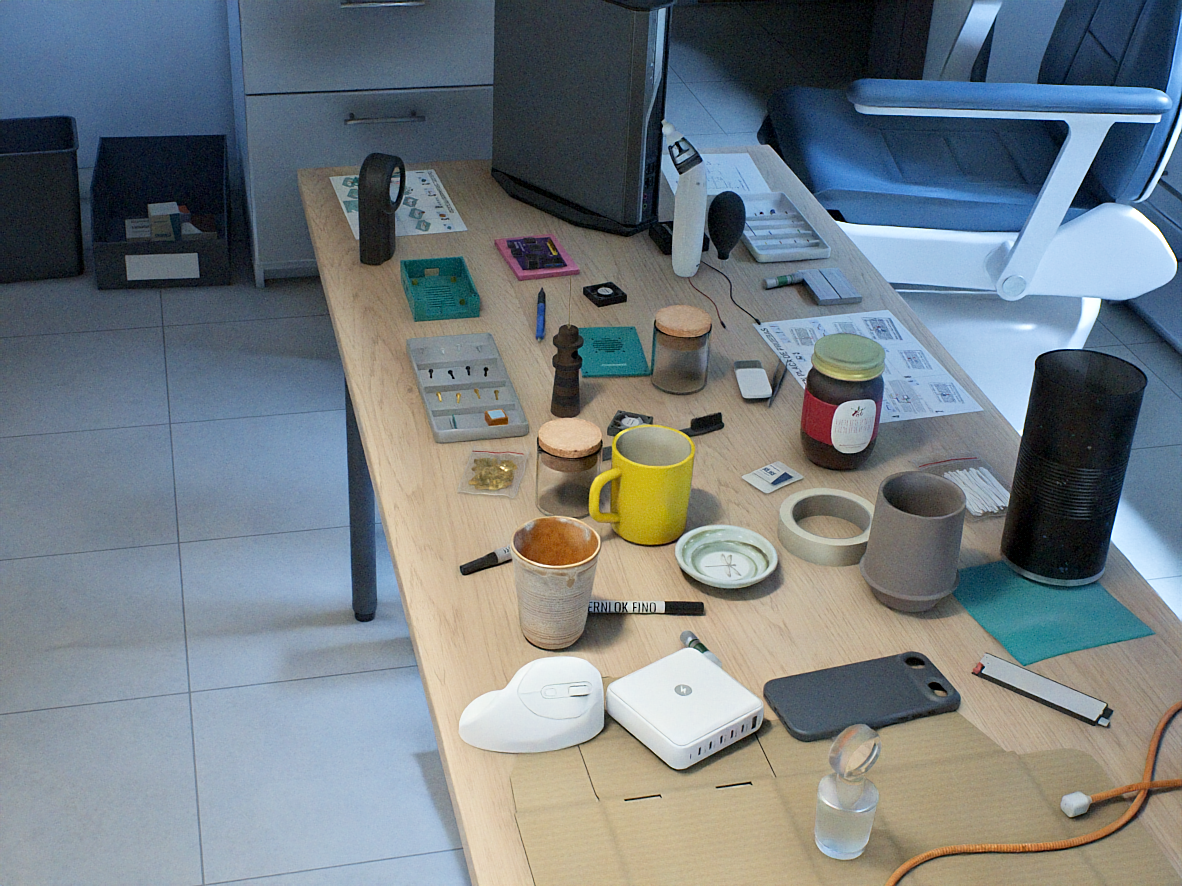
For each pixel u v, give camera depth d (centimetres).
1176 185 354.2
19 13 387.2
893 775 139.7
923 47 444.7
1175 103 280.6
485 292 211.5
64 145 378.6
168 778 243.7
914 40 443.1
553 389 185.9
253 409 331.5
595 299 209.5
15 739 249.2
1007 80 456.5
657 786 137.4
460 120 365.0
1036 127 327.4
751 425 186.9
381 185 210.4
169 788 242.0
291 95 353.3
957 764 141.2
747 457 181.3
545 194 235.8
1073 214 293.2
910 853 132.3
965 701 148.6
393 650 270.5
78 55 395.1
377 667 266.7
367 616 275.8
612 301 209.9
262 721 254.9
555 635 150.5
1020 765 141.5
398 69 355.9
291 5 343.8
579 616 150.5
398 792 243.3
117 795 240.3
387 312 205.8
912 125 325.1
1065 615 159.5
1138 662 154.3
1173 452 333.1
